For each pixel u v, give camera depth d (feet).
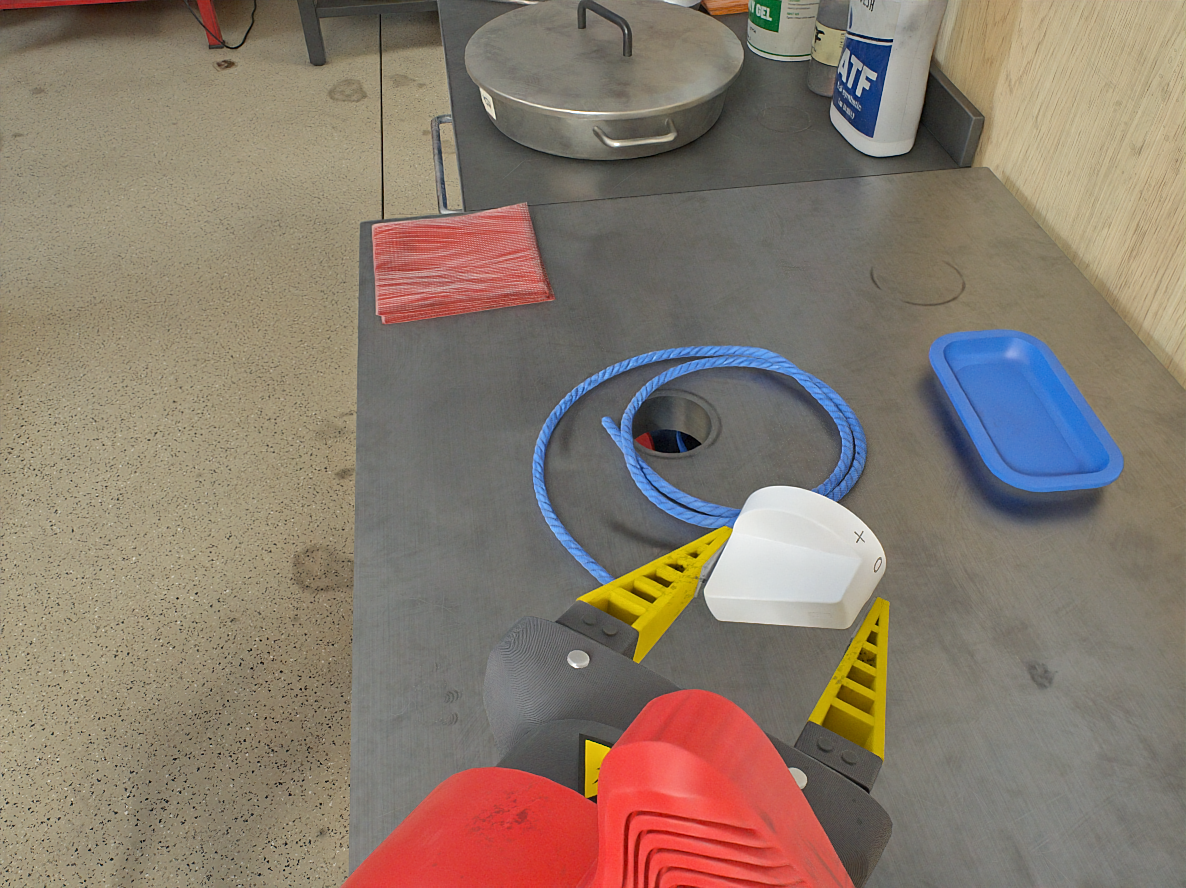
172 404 6.595
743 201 2.797
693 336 2.363
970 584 1.835
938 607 1.799
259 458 6.232
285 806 4.608
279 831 4.523
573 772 0.677
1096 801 1.536
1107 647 1.736
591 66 3.089
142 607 5.418
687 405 2.218
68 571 5.597
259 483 6.078
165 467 6.179
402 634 1.761
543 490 1.973
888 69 2.916
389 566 1.871
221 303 7.393
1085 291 2.486
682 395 2.213
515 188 2.979
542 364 2.291
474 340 2.355
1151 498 1.986
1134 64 2.327
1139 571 1.855
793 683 1.687
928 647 1.738
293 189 8.561
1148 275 2.363
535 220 2.730
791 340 2.350
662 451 4.731
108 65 10.362
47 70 10.282
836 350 2.323
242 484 6.073
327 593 5.481
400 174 8.736
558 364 2.291
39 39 10.844
